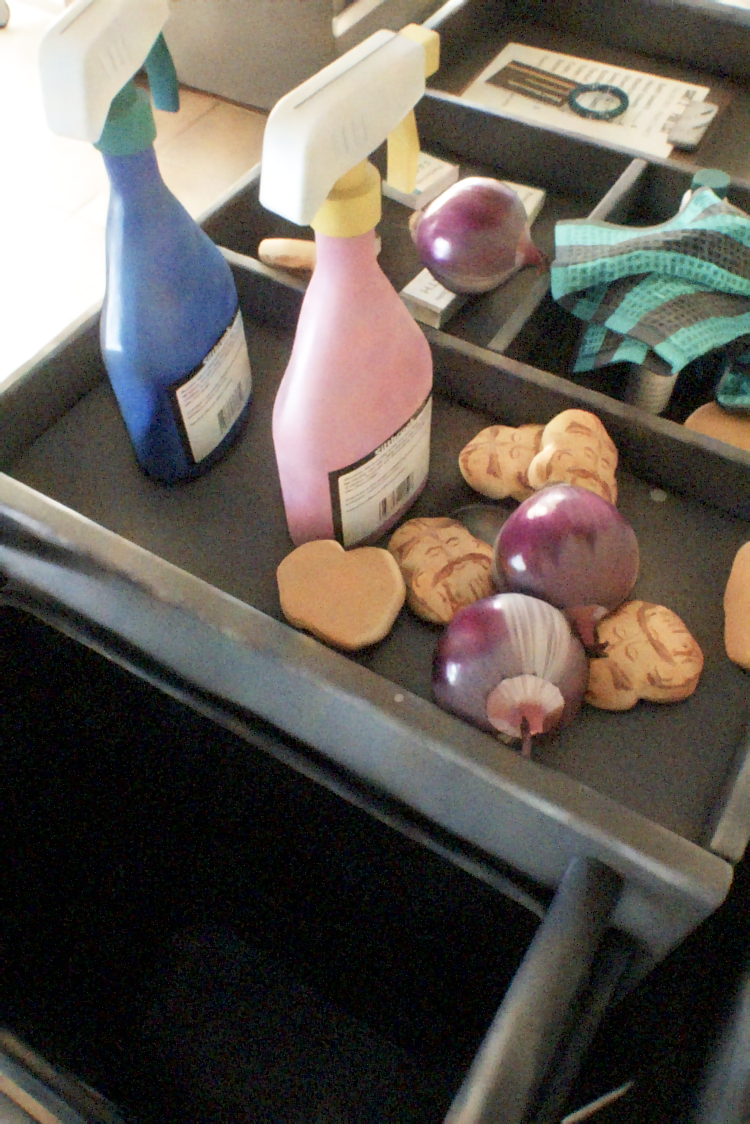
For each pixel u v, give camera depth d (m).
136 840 0.920
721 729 0.489
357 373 0.457
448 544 0.534
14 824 0.745
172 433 0.555
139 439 0.564
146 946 1.084
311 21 2.349
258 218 0.730
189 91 2.788
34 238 2.378
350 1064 1.038
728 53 0.865
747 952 0.491
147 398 0.529
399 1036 1.001
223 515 0.580
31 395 0.596
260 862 0.747
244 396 0.608
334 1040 1.053
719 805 0.438
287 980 1.091
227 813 0.692
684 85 0.858
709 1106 0.420
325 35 2.356
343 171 0.378
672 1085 0.556
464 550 0.531
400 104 0.385
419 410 0.513
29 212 2.445
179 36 2.613
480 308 0.690
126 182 0.460
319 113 0.354
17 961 0.808
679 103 0.840
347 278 0.425
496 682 0.431
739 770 0.428
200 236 0.518
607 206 0.685
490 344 0.601
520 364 0.589
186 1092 0.893
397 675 0.512
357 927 0.748
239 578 0.552
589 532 0.470
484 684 0.433
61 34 0.396
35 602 0.594
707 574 0.546
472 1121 0.336
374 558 0.515
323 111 0.354
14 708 0.673
